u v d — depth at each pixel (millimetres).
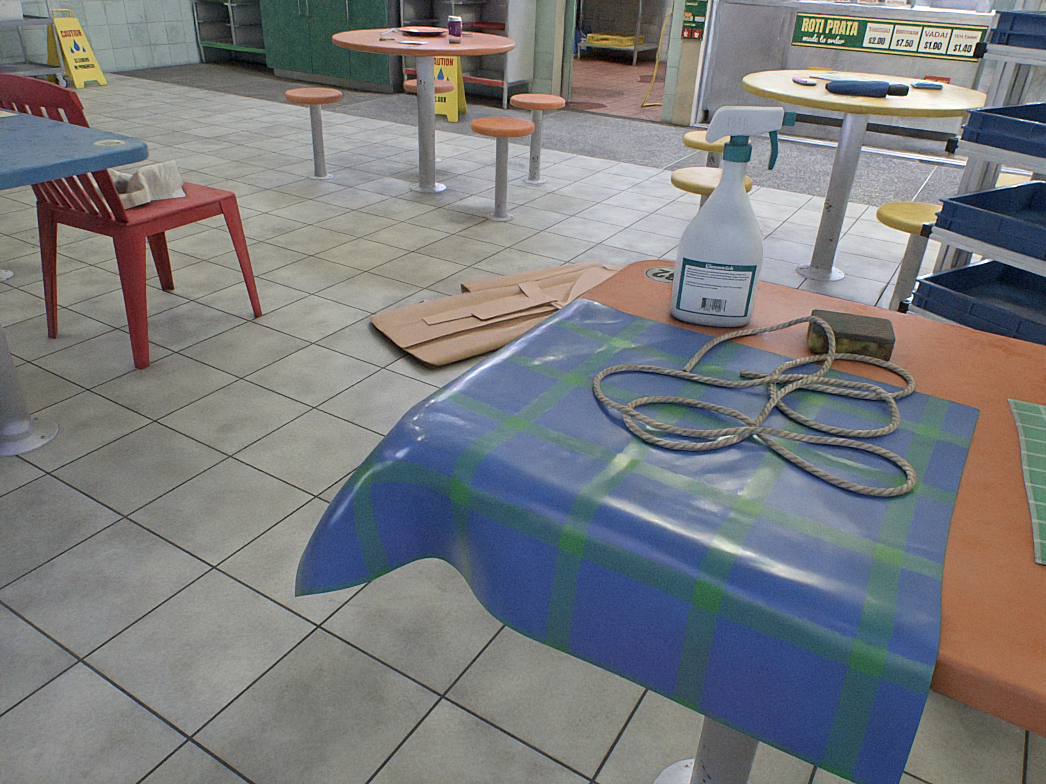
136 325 2368
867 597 595
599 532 668
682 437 789
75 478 1930
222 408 2240
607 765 1306
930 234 1742
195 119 5663
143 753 1293
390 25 6604
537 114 4328
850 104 2667
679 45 5982
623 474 728
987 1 5110
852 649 576
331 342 2630
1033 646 565
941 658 555
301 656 1480
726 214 961
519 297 2922
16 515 1801
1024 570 636
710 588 623
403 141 5296
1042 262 1557
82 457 2008
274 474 1975
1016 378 931
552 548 687
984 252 1650
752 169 4975
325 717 1366
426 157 4193
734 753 1105
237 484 1934
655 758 1321
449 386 857
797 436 780
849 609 585
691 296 1013
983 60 5465
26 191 3986
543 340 962
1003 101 1711
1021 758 1347
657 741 1349
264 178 4364
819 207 4274
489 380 870
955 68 5249
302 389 2350
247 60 8370
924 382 914
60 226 3542
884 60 5444
